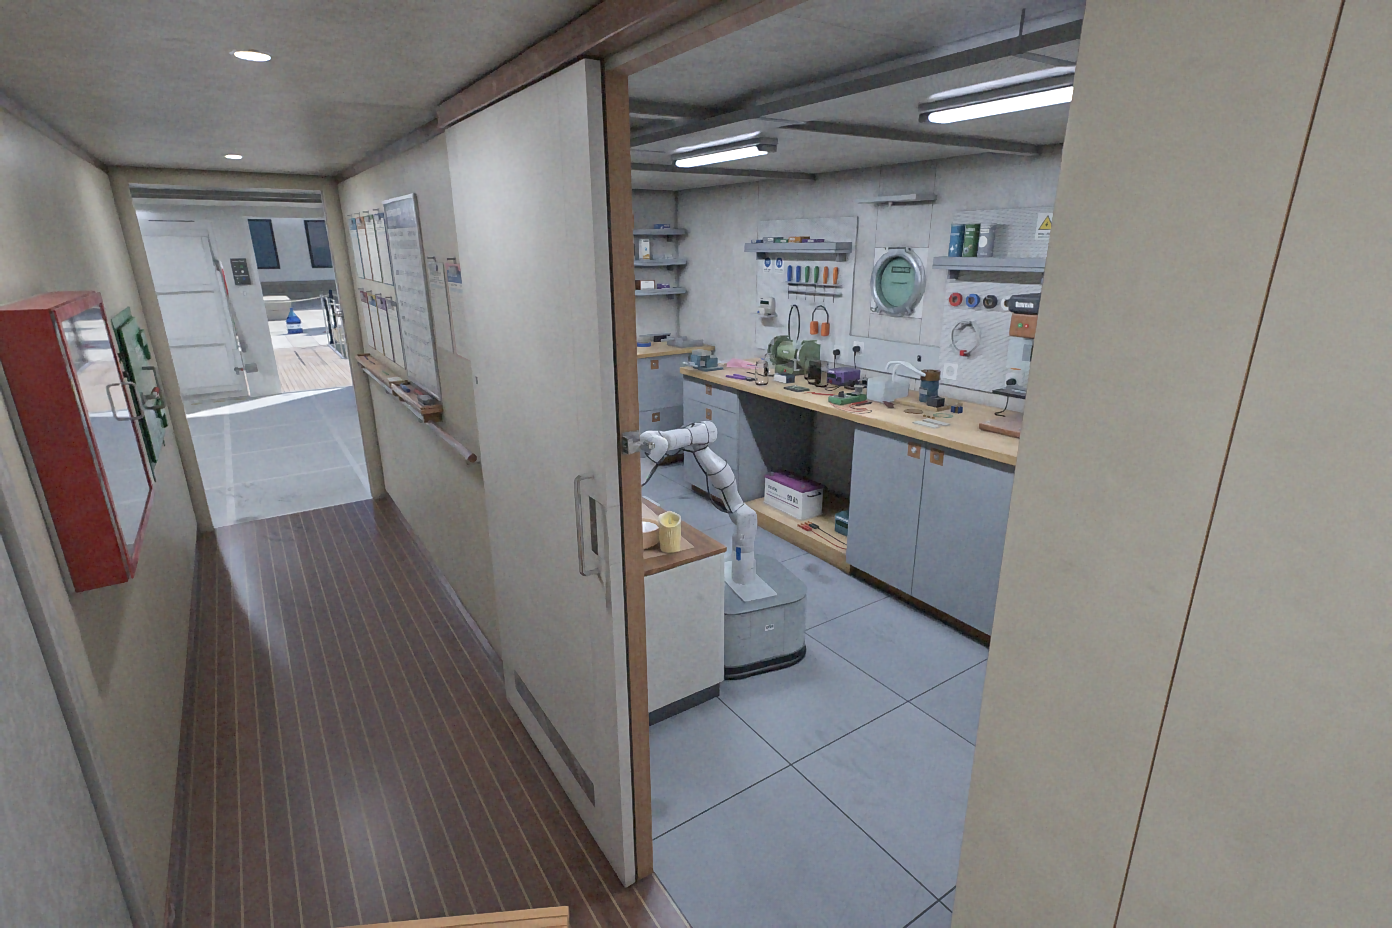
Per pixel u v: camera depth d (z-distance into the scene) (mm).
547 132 1421
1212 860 621
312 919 1778
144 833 1689
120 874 1498
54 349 1372
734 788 2180
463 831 2032
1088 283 621
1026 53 1211
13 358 1344
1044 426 678
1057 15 1233
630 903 1808
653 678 2412
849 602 3290
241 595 3408
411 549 3899
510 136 1592
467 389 2457
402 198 2717
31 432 1385
